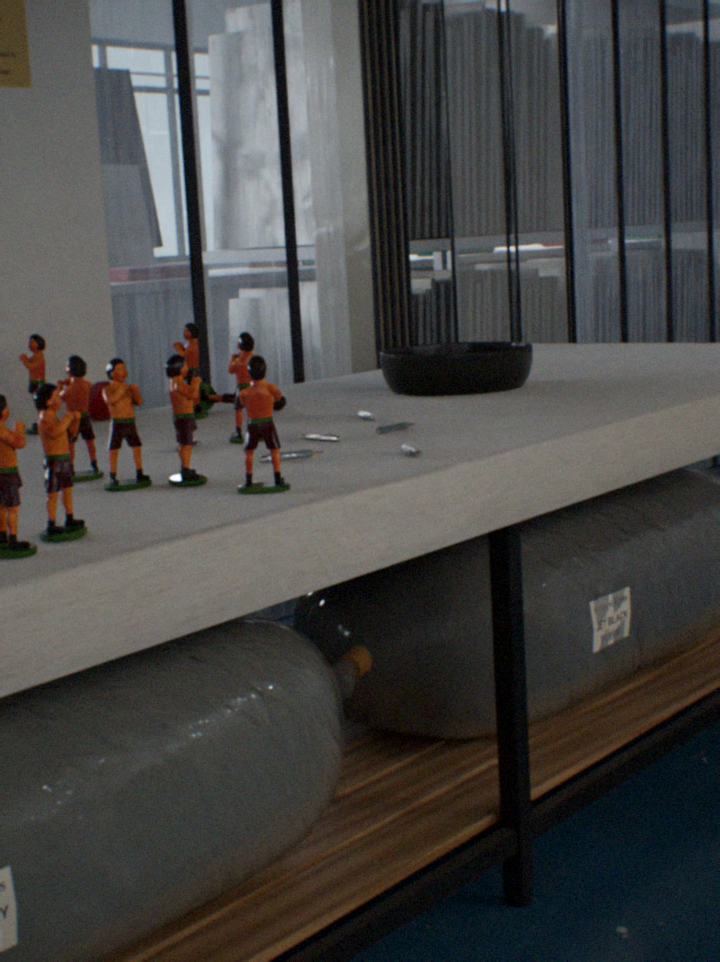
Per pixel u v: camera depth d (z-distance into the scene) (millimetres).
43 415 1961
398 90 4583
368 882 2512
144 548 1898
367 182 4524
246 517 2063
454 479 2415
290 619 4942
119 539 1957
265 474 2439
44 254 3303
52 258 3321
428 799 2882
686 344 4398
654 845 3017
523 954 2598
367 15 4482
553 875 2904
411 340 4690
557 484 2664
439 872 2582
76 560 1841
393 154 4585
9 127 3213
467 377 3372
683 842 3024
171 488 2348
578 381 3559
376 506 2258
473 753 3097
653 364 3864
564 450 2678
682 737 3260
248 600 2045
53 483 1960
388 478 2328
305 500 2173
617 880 2867
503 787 2753
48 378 3328
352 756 3118
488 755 3081
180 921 2406
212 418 3222
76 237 3372
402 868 2561
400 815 2814
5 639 1725
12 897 1982
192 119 4070
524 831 2758
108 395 2321
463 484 2435
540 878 2894
